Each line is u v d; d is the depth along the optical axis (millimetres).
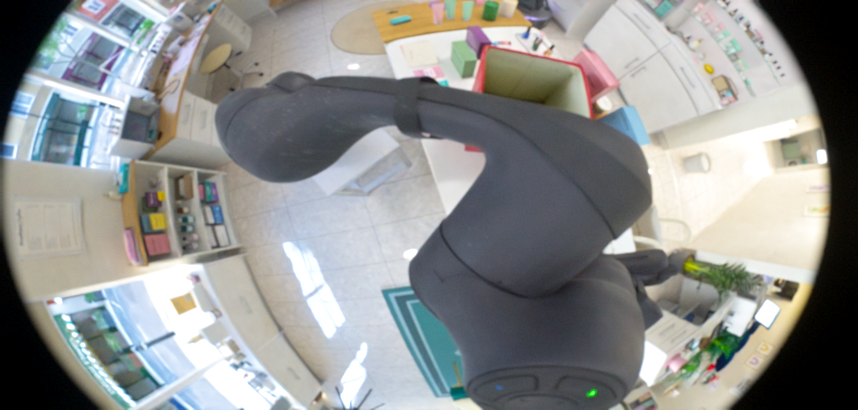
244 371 952
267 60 1668
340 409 1409
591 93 490
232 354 974
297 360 1370
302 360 1466
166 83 919
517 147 97
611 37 1016
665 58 696
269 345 1223
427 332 1405
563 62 425
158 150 921
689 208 1225
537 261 91
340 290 1482
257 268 1553
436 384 1359
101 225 522
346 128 161
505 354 62
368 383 1416
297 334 1497
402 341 1420
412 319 1421
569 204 82
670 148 1200
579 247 85
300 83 281
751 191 881
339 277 1487
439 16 698
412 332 1414
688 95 667
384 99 125
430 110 116
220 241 1400
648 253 172
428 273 127
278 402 869
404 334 1418
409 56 743
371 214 1489
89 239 401
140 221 817
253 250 1563
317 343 1477
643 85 1023
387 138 921
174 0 684
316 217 1522
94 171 525
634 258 179
